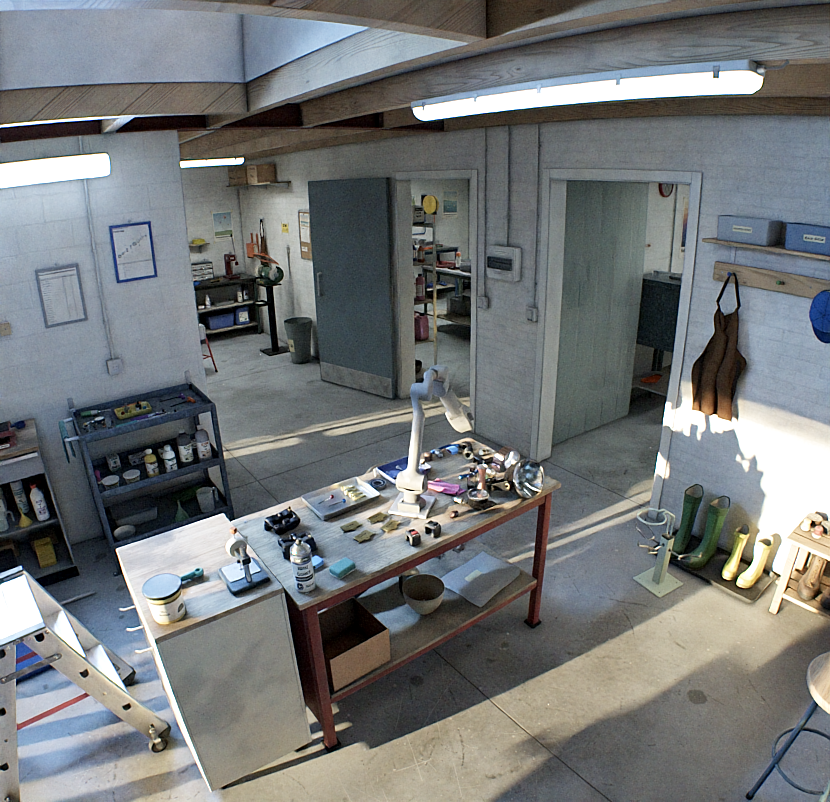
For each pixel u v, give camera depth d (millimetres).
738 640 2490
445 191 9918
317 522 2183
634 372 5302
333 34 1873
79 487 3273
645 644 2531
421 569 2682
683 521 3142
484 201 4050
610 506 3686
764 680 2241
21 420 2963
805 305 2491
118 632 2637
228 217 7787
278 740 1916
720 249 2780
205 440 3240
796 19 1234
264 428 4983
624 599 2840
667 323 4597
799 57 1264
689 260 2929
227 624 1647
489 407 4589
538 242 3774
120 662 2275
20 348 2863
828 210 2287
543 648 2557
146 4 920
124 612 2778
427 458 2636
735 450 2974
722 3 936
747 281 2686
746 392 2851
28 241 2737
